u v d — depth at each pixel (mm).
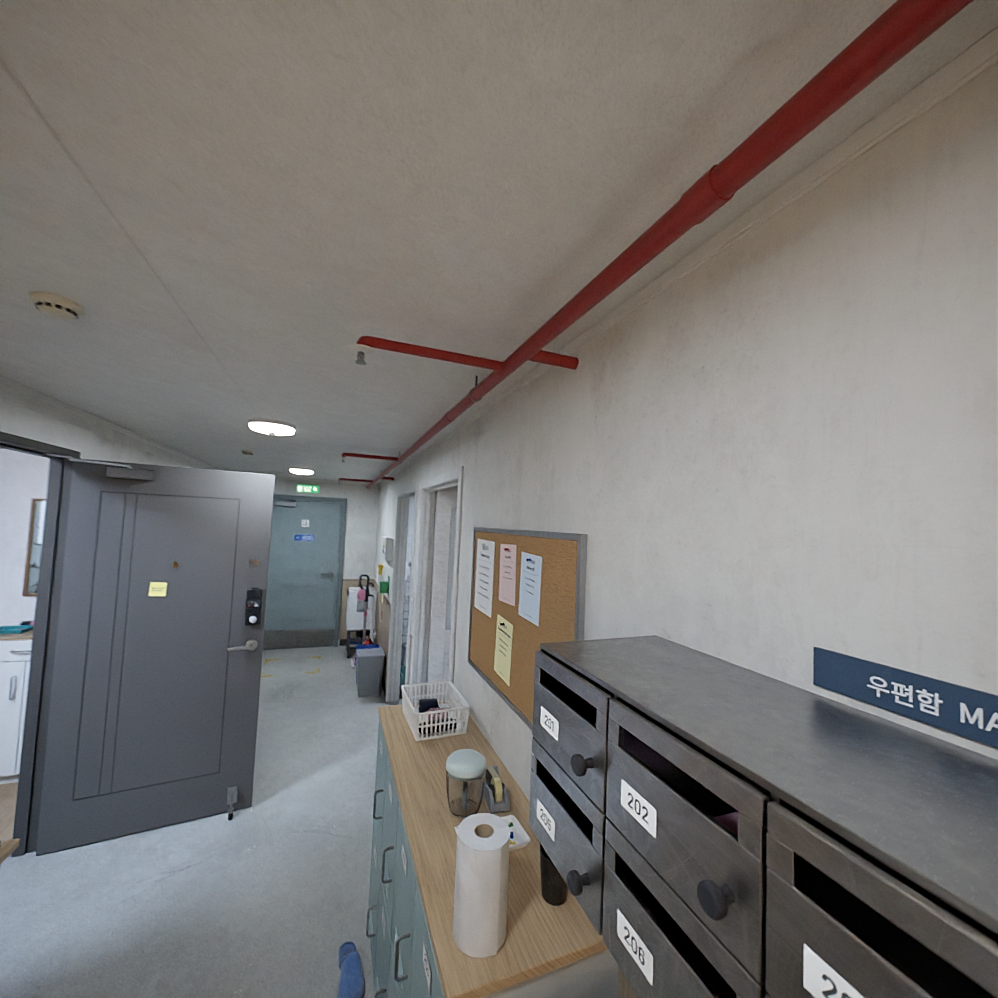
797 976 319
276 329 1233
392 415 2186
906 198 509
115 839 2342
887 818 319
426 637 3161
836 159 579
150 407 2239
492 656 1634
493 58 491
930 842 296
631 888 498
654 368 902
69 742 2269
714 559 733
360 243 831
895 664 492
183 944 1791
